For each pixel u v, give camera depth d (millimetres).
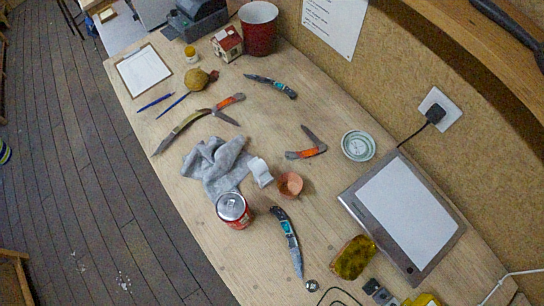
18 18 2636
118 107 1845
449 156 568
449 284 553
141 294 1328
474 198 561
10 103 1922
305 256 590
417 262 558
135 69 816
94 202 1541
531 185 396
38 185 1579
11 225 1442
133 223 1496
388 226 593
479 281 551
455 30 232
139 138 711
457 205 630
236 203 522
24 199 1530
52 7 2613
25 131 1777
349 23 583
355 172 672
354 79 710
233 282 565
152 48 858
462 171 555
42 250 1390
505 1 262
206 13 803
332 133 717
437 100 499
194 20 793
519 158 397
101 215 1508
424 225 593
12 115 1858
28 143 1727
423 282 559
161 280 1367
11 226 1439
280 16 804
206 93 772
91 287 1322
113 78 809
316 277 571
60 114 1835
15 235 1414
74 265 1369
